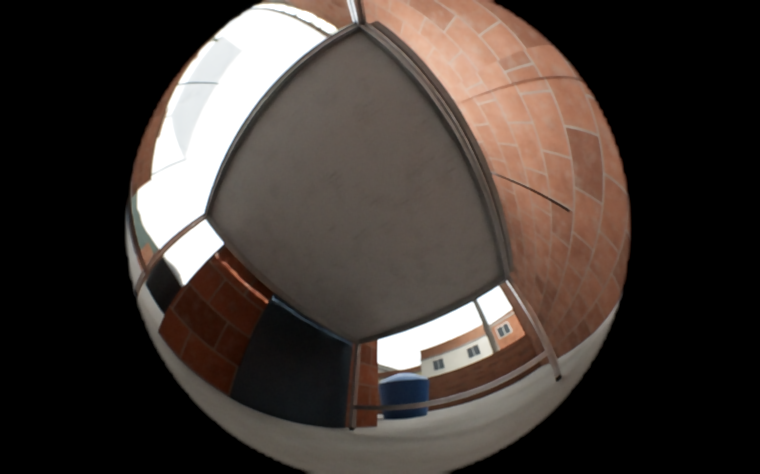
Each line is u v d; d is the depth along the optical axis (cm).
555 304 85.0
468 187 58.4
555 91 17.8
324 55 34.6
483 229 67.3
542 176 60.9
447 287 85.2
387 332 108.9
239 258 74.3
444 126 48.1
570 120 20.1
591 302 28.3
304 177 57.5
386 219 65.7
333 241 70.9
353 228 67.8
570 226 49.8
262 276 83.0
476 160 50.0
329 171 56.7
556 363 21.5
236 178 55.9
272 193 60.2
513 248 165.4
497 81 44.0
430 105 44.7
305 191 60.2
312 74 38.4
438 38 47.2
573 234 48.3
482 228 67.1
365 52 34.9
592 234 30.2
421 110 45.9
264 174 56.1
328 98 43.8
